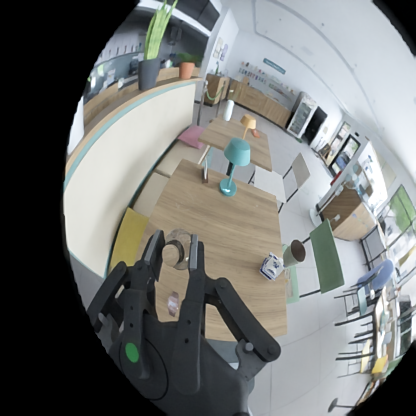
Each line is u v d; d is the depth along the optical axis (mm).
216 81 2591
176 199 394
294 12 651
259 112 4606
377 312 454
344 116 4466
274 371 503
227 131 890
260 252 446
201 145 1004
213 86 2680
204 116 2529
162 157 815
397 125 858
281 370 517
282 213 1789
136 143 394
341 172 1931
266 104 4368
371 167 1534
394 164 1777
